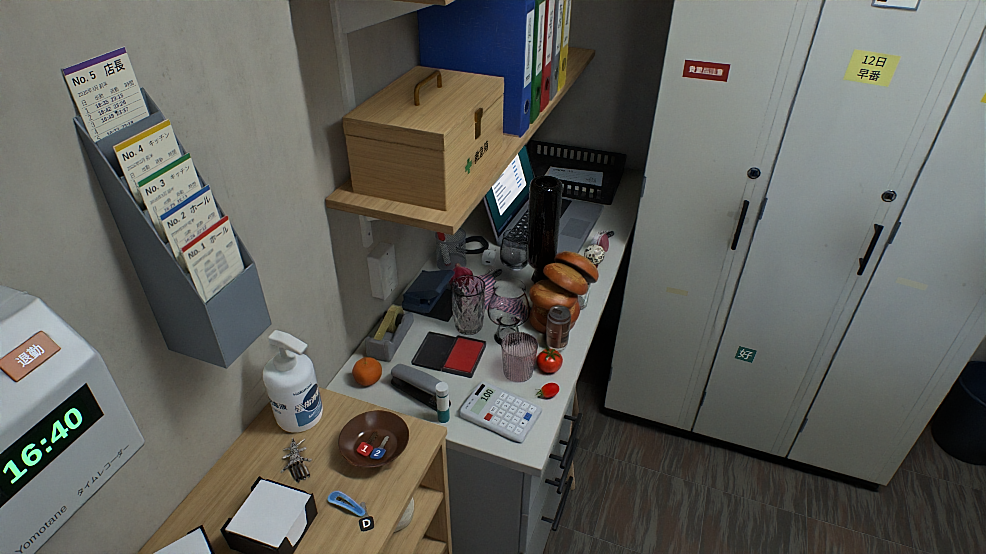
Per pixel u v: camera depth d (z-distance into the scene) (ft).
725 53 4.531
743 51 4.479
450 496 4.506
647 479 6.561
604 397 7.478
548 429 4.126
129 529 2.936
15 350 1.929
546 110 5.025
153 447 2.971
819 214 4.948
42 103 2.115
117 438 2.260
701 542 5.993
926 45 4.052
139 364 2.779
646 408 6.856
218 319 2.700
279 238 3.544
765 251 5.297
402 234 5.065
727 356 6.062
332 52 3.620
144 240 2.494
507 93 4.438
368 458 3.429
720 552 5.911
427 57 4.516
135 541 2.990
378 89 4.202
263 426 3.636
